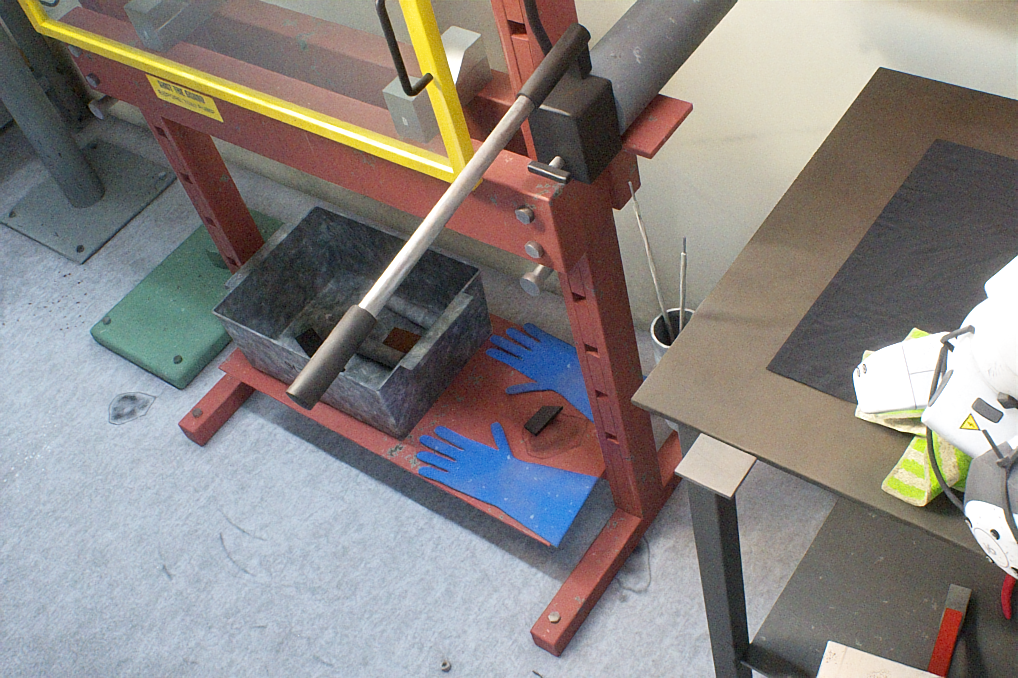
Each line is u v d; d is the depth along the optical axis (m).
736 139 1.758
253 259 2.199
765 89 1.649
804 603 1.663
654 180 1.949
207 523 2.222
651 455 1.905
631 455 1.837
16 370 2.594
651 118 1.279
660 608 1.929
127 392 2.483
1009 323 0.751
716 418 1.120
